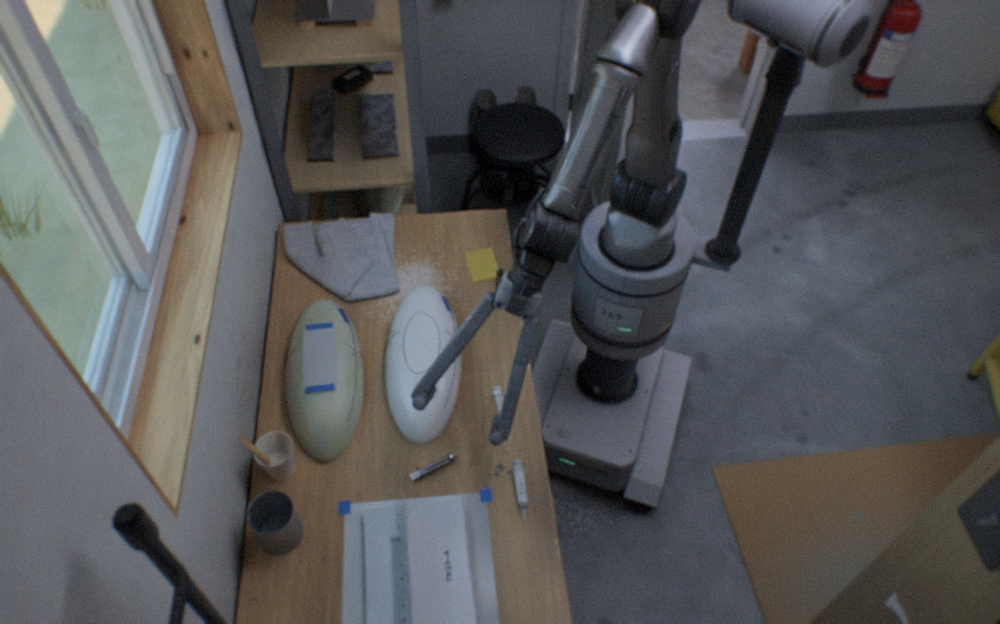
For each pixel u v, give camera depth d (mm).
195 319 1367
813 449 2544
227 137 1694
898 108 3553
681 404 2500
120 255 1336
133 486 988
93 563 864
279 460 1529
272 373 1705
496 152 2603
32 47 1015
